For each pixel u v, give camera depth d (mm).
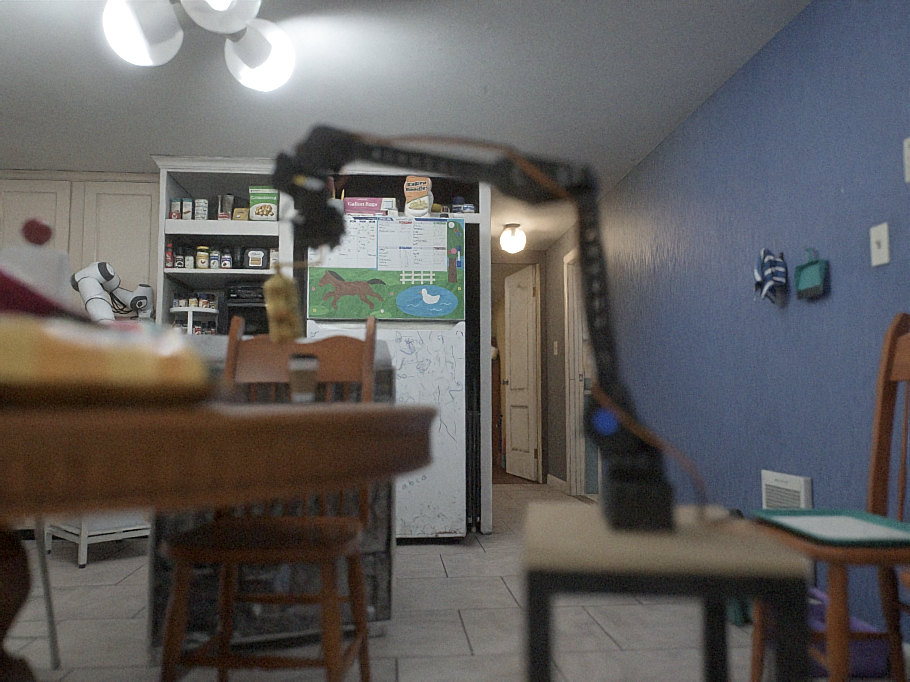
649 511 958
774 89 2646
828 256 2315
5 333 692
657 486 959
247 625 2124
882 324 2060
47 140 3720
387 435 994
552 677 817
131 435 709
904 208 1974
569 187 1053
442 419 3732
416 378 3737
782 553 827
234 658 1521
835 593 1493
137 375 722
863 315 2142
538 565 829
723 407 3034
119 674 1975
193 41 2688
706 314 3202
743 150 2876
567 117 3420
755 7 2457
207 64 2873
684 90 3121
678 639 2257
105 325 961
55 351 697
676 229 3543
